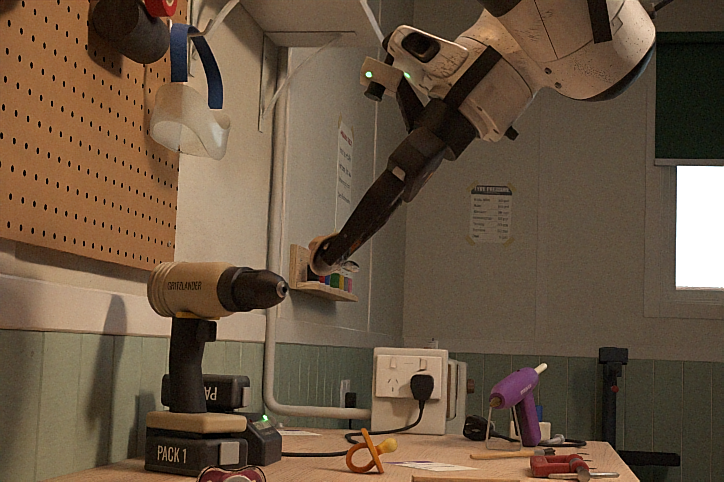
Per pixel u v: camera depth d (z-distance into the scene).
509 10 0.926
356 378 3.230
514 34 0.955
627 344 4.199
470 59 1.010
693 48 4.255
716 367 4.142
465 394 2.892
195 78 1.693
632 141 4.266
